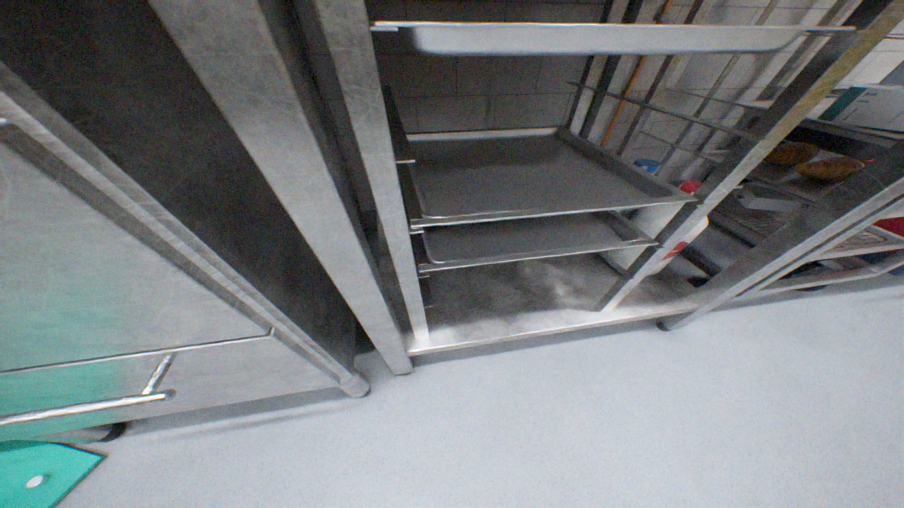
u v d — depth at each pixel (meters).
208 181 0.200
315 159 0.178
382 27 0.150
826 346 0.669
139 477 0.467
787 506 0.445
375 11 0.557
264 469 0.477
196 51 0.128
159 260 0.168
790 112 0.248
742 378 0.606
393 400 0.565
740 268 0.496
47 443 0.494
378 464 0.483
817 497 0.454
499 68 0.677
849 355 0.651
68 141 0.124
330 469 0.477
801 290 0.787
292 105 0.152
